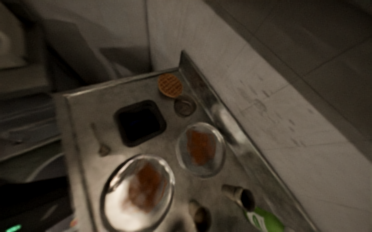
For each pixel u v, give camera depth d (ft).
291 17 0.855
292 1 0.820
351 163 0.875
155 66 4.375
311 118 0.981
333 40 0.734
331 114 0.869
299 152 1.166
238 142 1.820
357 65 0.694
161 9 2.410
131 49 3.805
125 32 3.271
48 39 2.564
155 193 1.421
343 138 0.862
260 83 1.240
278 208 1.618
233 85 1.561
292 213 1.444
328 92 0.839
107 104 1.799
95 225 1.160
